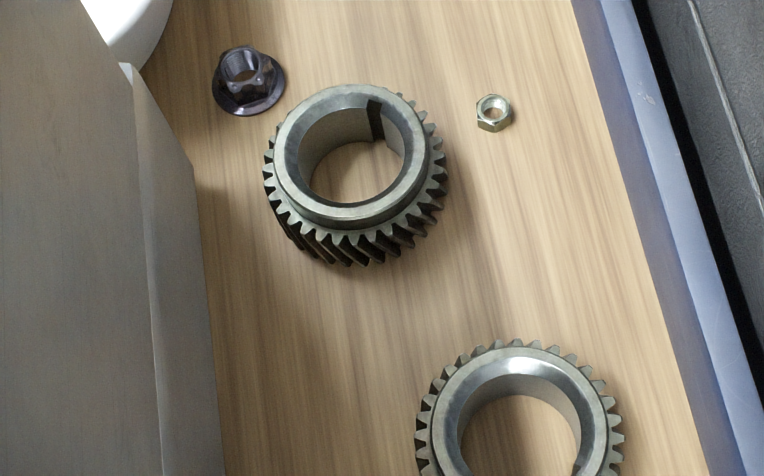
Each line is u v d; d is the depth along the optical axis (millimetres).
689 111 400
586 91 447
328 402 404
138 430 285
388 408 401
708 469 377
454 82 455
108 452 257
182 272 375
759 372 376
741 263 372
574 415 371
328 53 468
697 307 353
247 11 482
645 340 401
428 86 456
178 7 487
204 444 357
